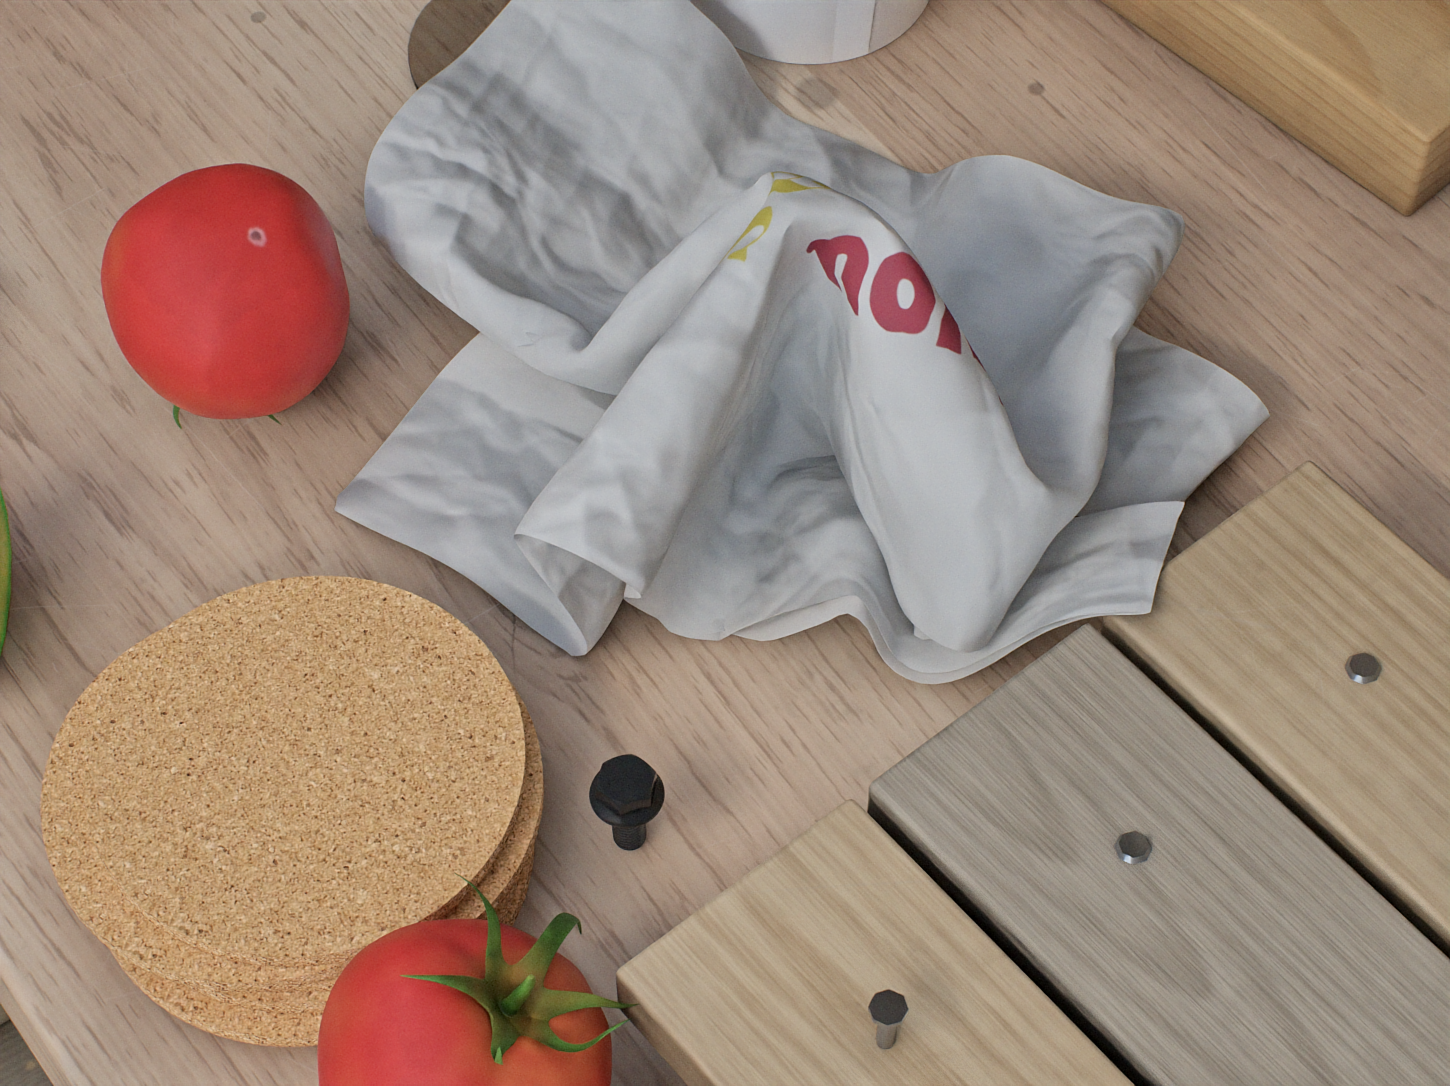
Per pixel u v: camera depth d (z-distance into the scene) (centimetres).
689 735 74.5
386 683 71.9
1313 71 82.5
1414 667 71.0
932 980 66.7
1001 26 87.4
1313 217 83.4
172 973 68.4
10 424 79.9
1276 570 72.5
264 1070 69.7
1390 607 71.9
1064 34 87.2
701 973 66.8
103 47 87.2
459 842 69.5
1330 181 84.1
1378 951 67.0
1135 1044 65.8
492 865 70.3
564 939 71.5
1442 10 83.3
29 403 80.2
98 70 86.7
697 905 72.0
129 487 78.7
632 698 75.1
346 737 71.1
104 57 87.0
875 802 69.6
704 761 74.1
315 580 73.5
